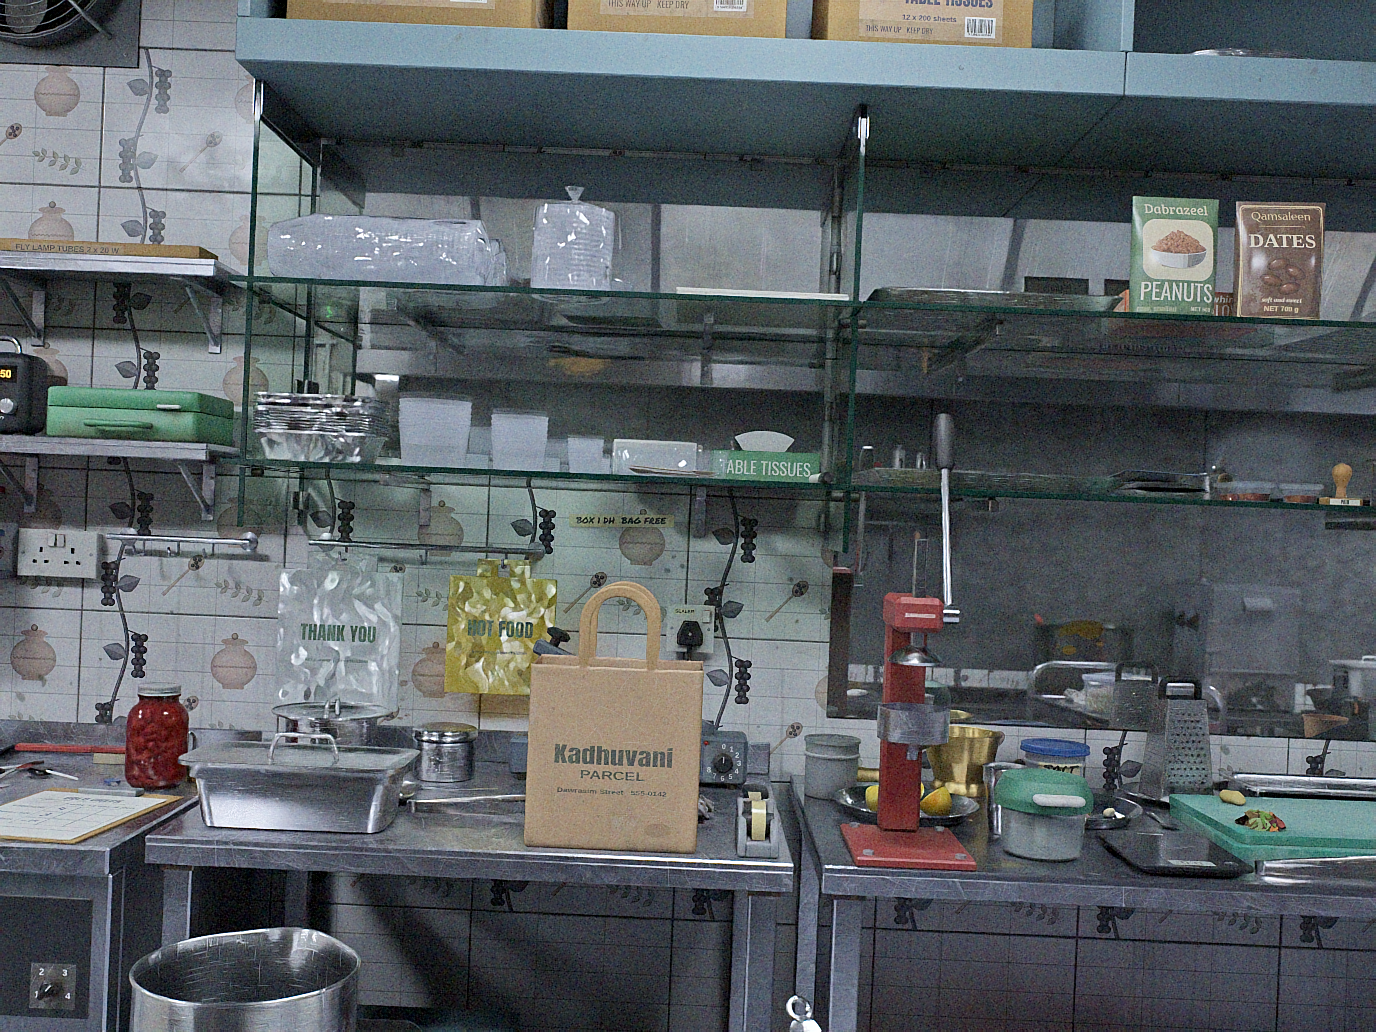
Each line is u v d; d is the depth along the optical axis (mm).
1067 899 1881
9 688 2586
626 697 1912
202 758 1961
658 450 2373
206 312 2582
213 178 2582
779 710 2574
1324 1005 2565
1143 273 2175
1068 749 2391
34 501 2579
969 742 2383
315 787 1936
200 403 2372
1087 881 1880
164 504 2583
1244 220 2197
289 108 2371
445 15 2198
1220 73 2127
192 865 1893
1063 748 2398
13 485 2510
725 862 1885
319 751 2055
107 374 2584
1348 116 2184
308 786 1936
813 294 2186
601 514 2575
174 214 2583
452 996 2579
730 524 2574
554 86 2204
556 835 1915
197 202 2582
